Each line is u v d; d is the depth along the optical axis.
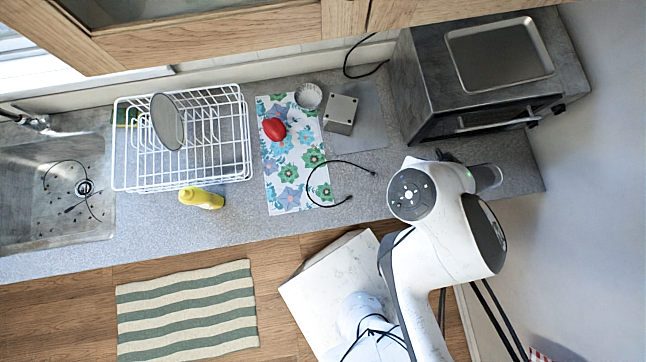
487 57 0.713
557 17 0.739
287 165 0.928
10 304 1.703
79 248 0.879
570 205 0.822
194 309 1.677
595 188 0.739
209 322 1.660
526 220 1.012
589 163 0.744
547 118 0.851
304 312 0.845
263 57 0.897
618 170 0.675
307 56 0.911
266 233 0.881
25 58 0.814
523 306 1.108
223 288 1.701
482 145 0.934
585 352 0.856
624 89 0.634
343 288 0.858
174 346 1.633
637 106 0.615
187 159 0.915
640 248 0.656
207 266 1.735
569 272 0.865
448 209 0.317
